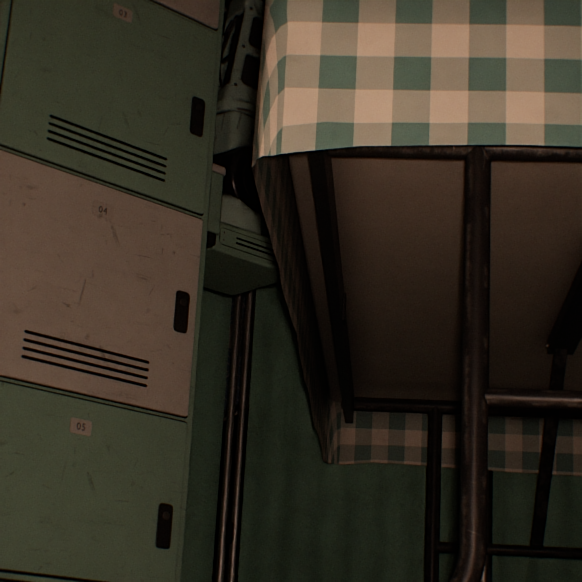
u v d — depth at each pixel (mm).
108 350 1791
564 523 2661
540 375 2306
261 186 1262
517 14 1161
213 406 2895
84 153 1825
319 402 2313
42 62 1806
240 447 2876
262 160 1260
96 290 1796
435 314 1991
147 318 1845
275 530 2793
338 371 2143
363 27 1167
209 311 2951
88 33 1868
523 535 2628
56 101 1809
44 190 1770
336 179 1506
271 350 2920
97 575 1715
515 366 2257
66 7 1850
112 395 1782
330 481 2766
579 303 1825
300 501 2781
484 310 1253
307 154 1443
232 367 2929
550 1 1163
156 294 1863
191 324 1896
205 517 2824
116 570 1736
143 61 1926
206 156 1973
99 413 1763
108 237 1826
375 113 1141
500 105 1134
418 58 1154
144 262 1860
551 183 1484
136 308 1836
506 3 1165
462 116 1134
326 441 2567
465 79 1144
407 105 1141
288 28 1171
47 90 1803
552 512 2661
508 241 1671
